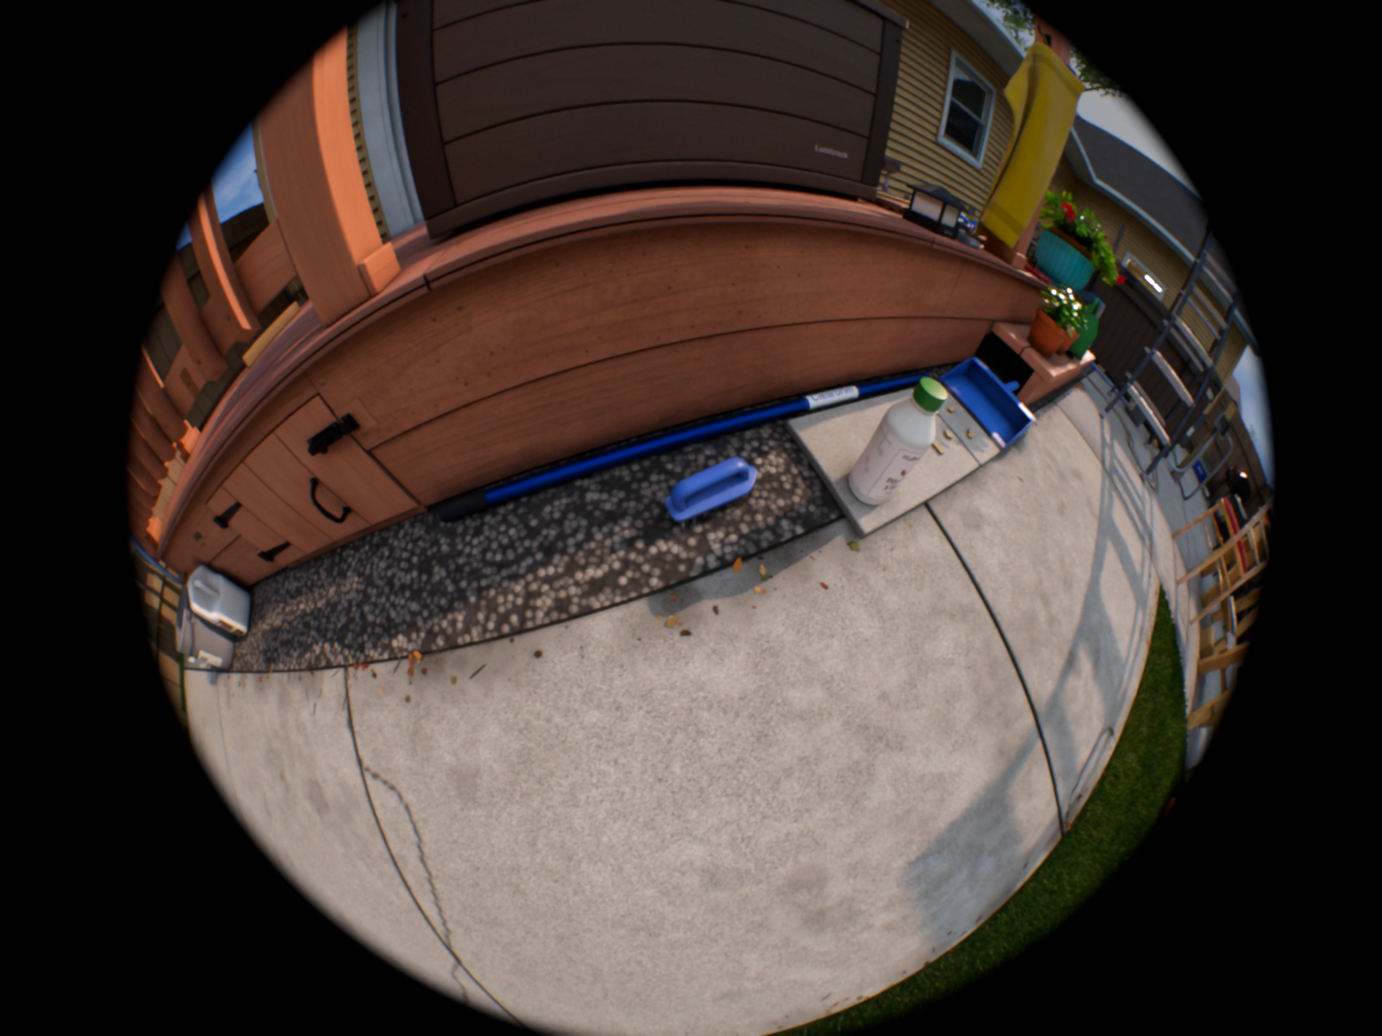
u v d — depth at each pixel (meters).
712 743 0.342
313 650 0.302
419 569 0.453
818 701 0.372
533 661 0.392
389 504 0.448
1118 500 0.561
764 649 0.418
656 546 0.507
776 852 0.239
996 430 0.660
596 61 0.189
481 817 0.232
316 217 0.095
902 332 0.642
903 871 0.178
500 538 0.502
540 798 0.273
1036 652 0.359
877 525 0.507
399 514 0.484
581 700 0.367
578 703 0.365
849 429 0.630
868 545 0.508
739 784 0.307
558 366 0.424
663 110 0.297
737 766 0.323
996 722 0.304
